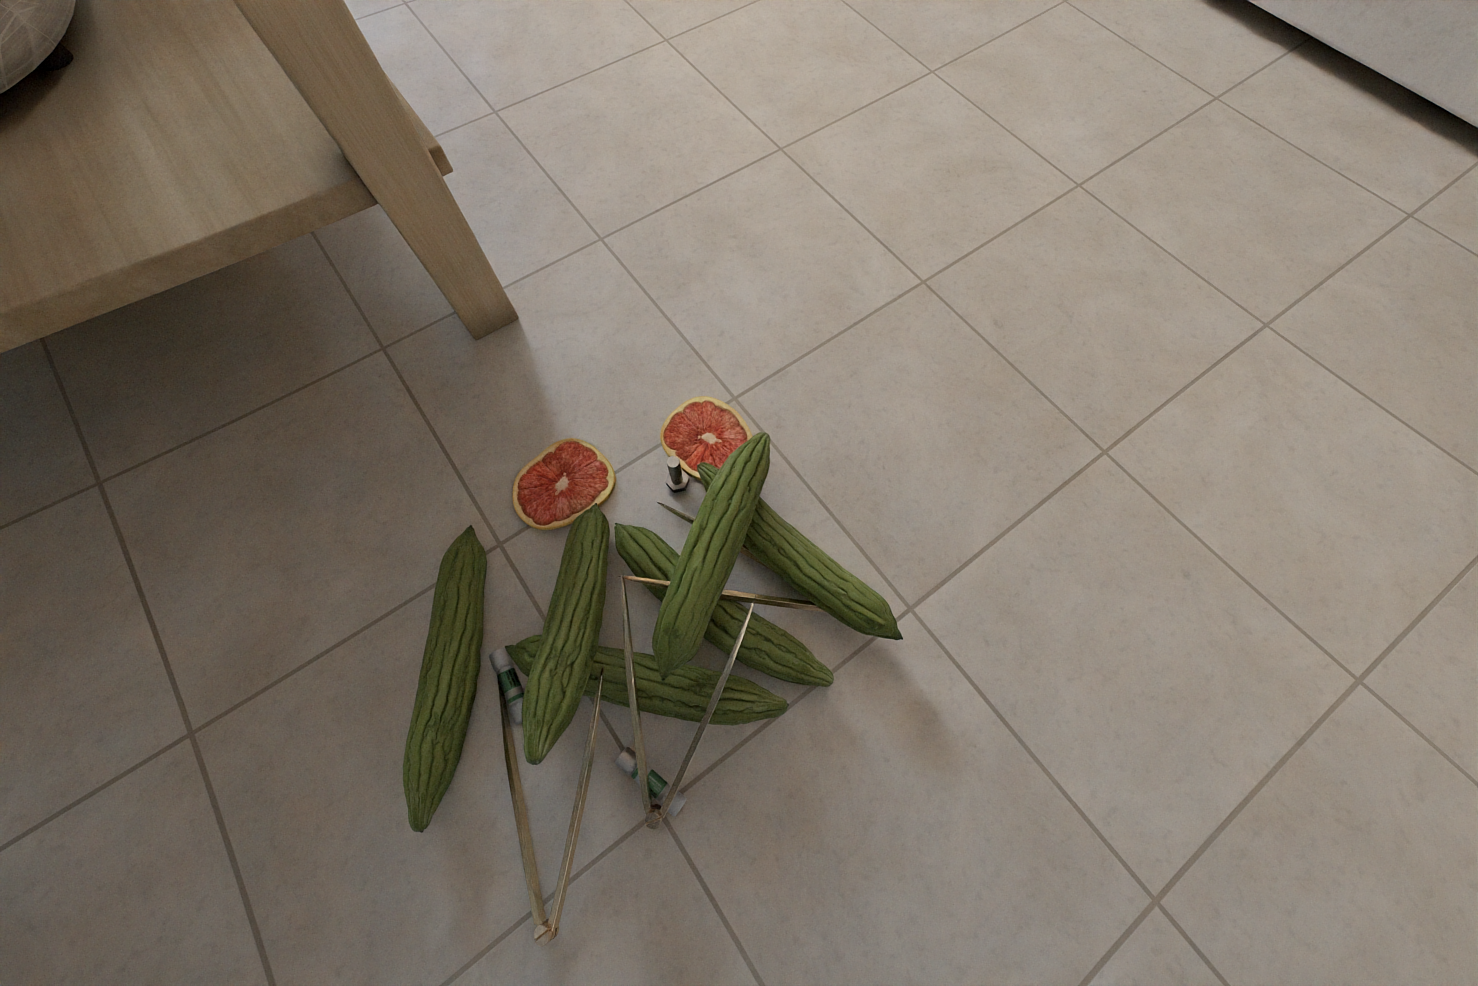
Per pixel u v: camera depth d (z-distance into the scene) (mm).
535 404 477
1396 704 399
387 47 648
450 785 368
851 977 334
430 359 492
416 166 358
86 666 393
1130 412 485
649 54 656
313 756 373
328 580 417
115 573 417
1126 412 485
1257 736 389
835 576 380
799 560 388
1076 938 344
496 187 571
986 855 359
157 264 329
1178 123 625
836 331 511
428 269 417
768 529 401
